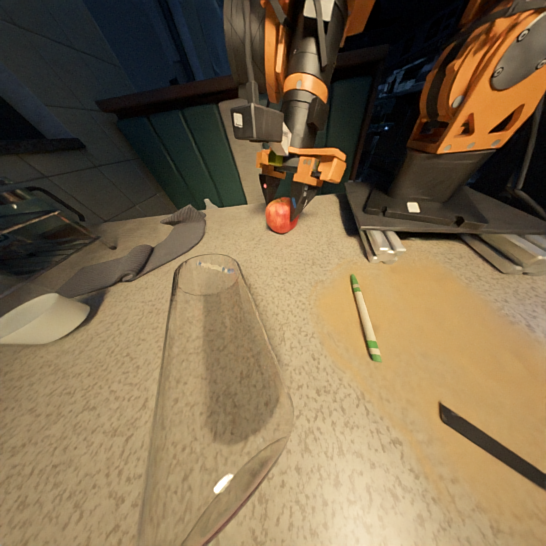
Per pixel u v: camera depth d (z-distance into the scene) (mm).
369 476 72
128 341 138
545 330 106
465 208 163
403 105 2021
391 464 73
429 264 162
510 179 182
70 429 97
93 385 115
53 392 115
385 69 5315
